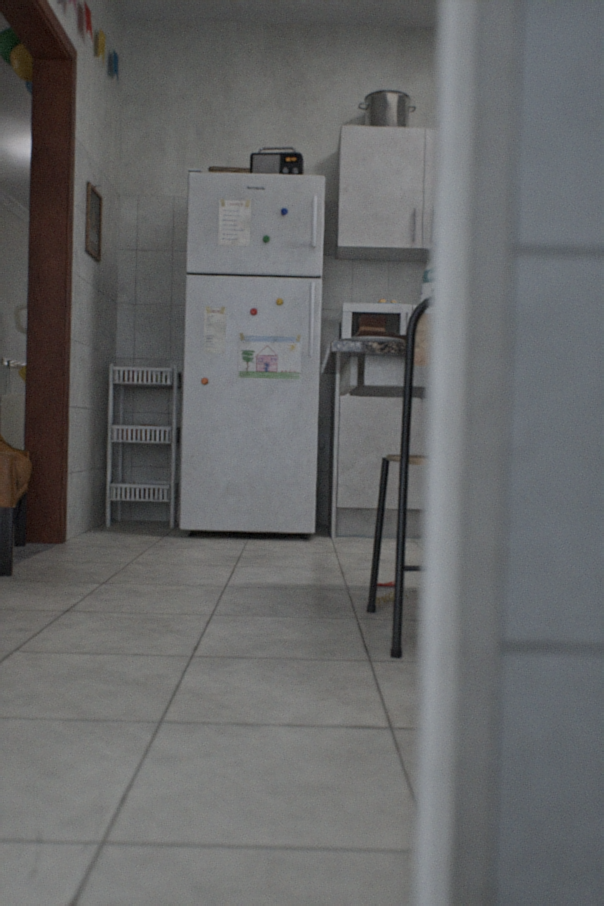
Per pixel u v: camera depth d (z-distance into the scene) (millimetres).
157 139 4312
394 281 4329
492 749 396
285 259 3643
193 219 3639
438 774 434
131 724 1336
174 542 3526
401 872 905
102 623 2024
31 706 1409
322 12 4186
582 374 393
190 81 4307
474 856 397
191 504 3662
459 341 409
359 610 2256
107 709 1404
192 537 3708
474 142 391
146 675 1605
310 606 2291
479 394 393
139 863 908
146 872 890
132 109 4308
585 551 395
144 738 1277
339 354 2078
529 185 391
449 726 408
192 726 1334
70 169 3359
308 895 854
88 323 3754
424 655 438
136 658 1723
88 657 1720
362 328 2114
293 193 3638
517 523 394
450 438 426
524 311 392
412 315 1782
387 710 1439
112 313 4224
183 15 4255
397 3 4079
